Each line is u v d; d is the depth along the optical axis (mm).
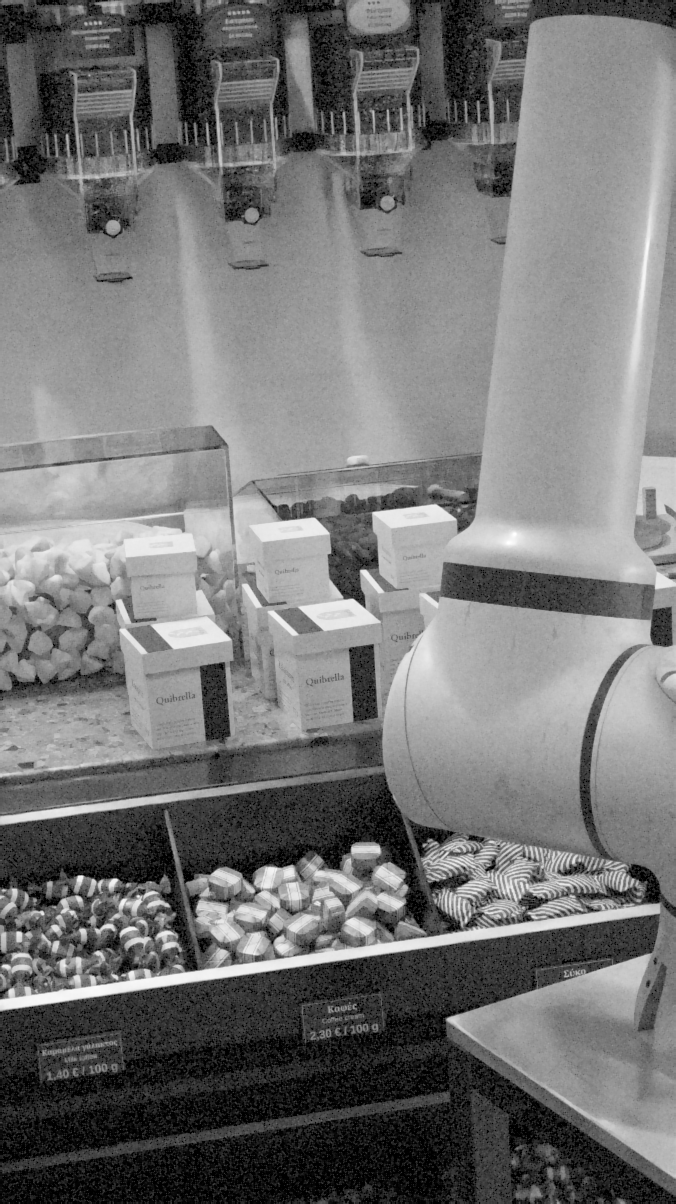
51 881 2183
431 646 1776
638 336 1742
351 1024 2088
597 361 1727
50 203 3683
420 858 2171
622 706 1675
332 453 3882
